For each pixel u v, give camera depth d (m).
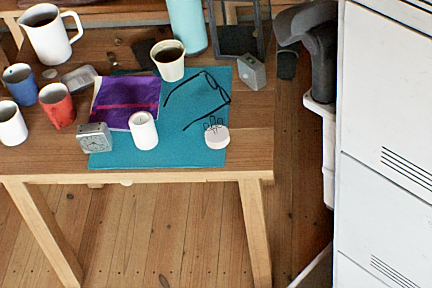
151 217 2.388
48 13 1.938
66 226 2.407
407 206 1.038
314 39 1.036
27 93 1.829
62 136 1.778
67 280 2.205
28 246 2.370
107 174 1.681
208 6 1.752
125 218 2.398
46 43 1.892
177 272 2.234
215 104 1.784
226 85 1.825
